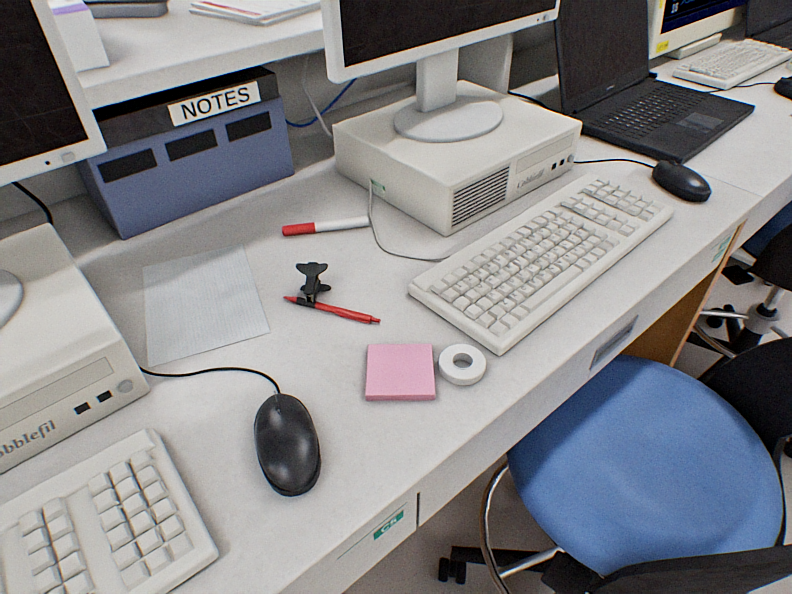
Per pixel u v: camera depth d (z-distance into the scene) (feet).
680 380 2.717
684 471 2.327
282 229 2.607
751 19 4.822
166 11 2.913
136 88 2.172
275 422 1.667
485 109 2.949
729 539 2.108
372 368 1.927
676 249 2.485
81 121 1.712
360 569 1.812
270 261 2.489
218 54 2.320
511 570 3.039
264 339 2.099
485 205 2.676
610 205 2.684
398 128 2.824
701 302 3.349
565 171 3.055
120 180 2.481
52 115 1.647
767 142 3.330
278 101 2.809
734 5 4.825
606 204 2.692
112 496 1.507
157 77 2.203
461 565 3.745
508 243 2.392
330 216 2.774
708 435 2.463
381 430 1.762
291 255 2.521
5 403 1.550
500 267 2.288
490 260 2.327
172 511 1.483
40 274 1.968
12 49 1.495
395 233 2.639
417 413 1.811
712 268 3.067
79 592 1.320
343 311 2.172
